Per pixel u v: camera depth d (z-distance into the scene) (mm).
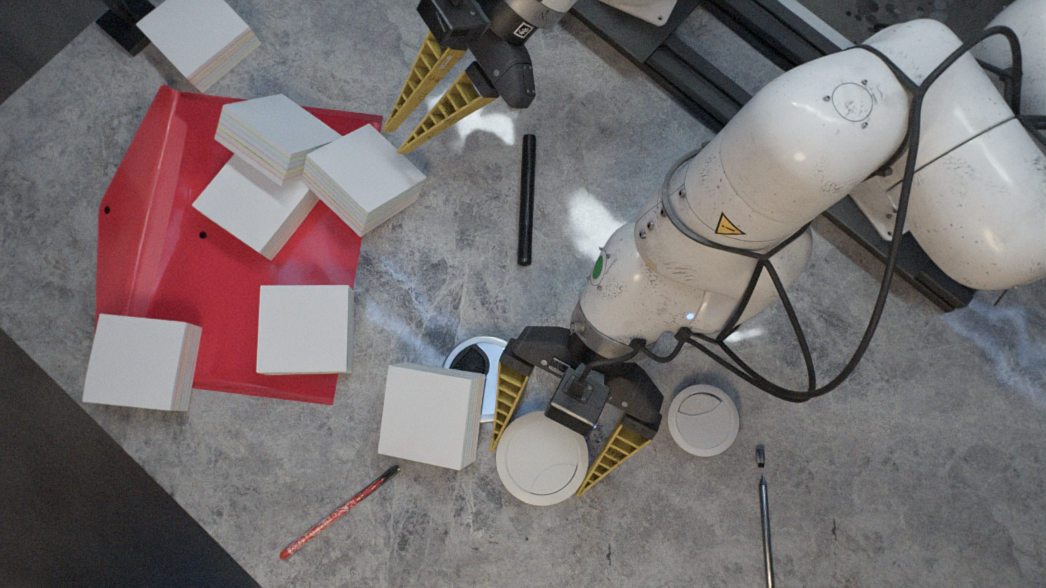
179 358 792
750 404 825
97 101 895
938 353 836
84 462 1600
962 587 789
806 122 409
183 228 862
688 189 496
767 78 899
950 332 840
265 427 822
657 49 863
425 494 808
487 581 791
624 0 848
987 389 828
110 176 878
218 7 874
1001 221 429
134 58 906
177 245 859
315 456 816
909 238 813
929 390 828
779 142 416
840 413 823
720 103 850
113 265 819
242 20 871
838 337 839
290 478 812
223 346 833
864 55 429
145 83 900
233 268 849
